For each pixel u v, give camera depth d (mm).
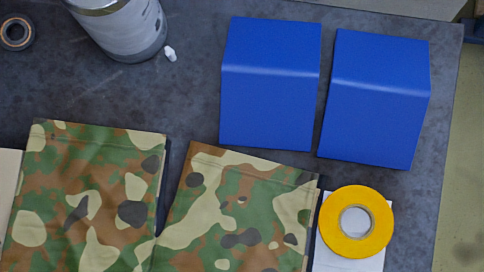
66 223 691
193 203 688
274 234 681
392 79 654
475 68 1571
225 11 717
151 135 699
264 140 691
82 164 697
